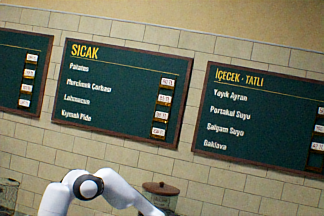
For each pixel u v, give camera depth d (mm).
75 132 2720
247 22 2477
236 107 2471
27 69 2773
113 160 2662
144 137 2594
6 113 2835
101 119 2656
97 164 2686
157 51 2598
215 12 2519
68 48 2706
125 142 2644
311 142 2375
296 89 2394
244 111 2460
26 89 2768
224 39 2507
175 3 2573
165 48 2587
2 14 2843
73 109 2699
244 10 2480
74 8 2722
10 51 2803
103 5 2677
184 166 2562
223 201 2509
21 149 2809
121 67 2626
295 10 2414
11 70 2801
